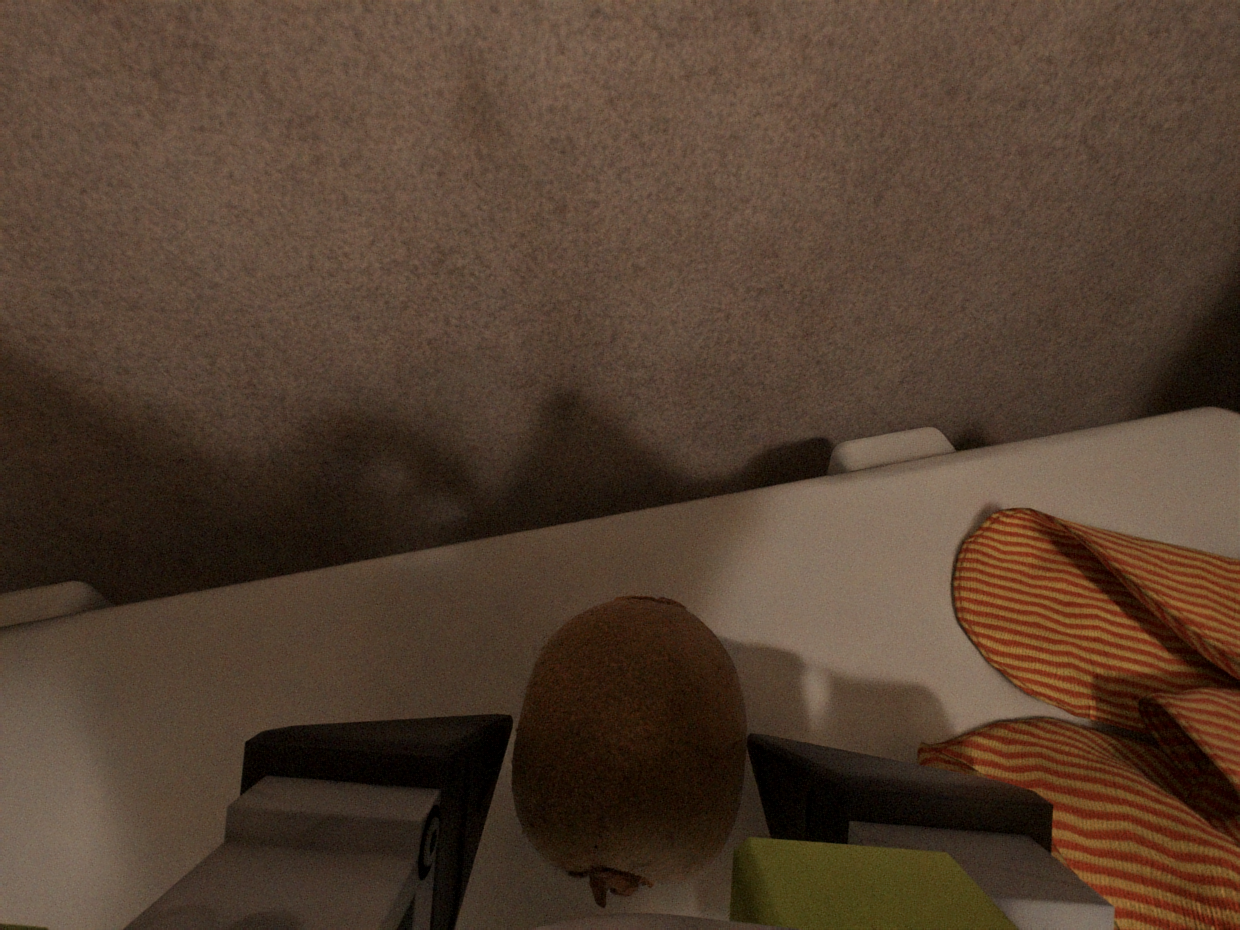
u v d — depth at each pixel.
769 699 0.156
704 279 0.268
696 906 0.128
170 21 0.181
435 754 0.081
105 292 0.231
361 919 0.061
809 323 0.294
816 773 0.092
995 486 0.197
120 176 0.206
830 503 0.198
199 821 0.148
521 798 0.117
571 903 0.130
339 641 0.178
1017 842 0.077
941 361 0.324
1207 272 0.311
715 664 0.125
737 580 0.181
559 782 0.112
